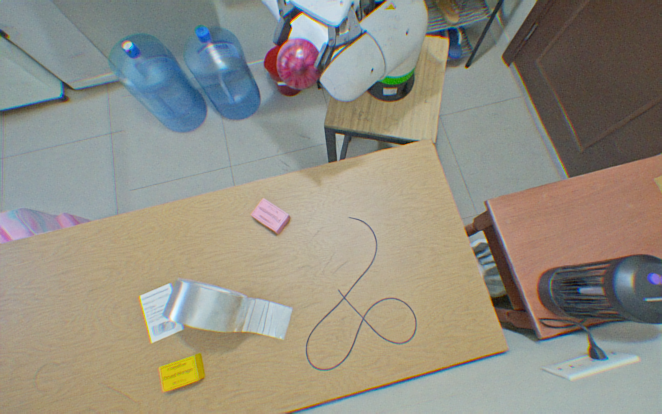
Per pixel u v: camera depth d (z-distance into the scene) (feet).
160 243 2.515
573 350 2.015
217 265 2.466
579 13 4.324
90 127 5.755
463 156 5.522
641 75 3.757
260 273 2.446
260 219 2.450
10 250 2.515
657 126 3.726
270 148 5.605
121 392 2.245
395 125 3.010
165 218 2.567
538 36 5.104
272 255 2.480
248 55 5.546
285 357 2.291
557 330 2.315
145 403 2.225
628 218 2.522
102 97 5.913
